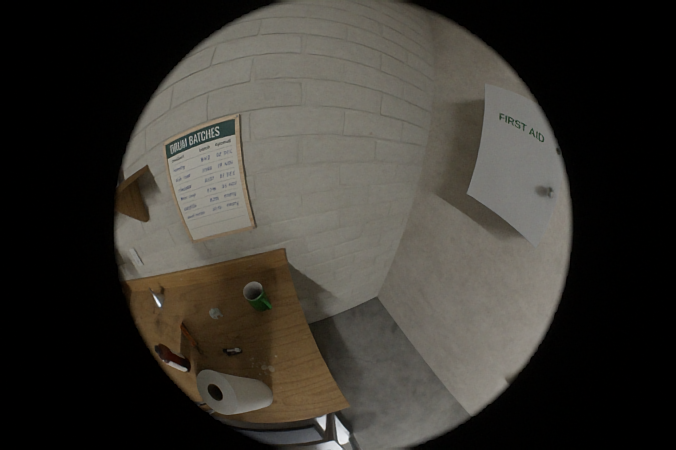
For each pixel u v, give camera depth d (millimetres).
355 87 403
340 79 368
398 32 250
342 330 1184
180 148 237
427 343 875
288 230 612
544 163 114
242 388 137
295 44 224
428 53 343
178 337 228
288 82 313
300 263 742
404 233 1016
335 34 232
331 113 433
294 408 199
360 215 749
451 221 670
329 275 904
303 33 199
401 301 1148
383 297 1394
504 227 399
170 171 246
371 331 1181
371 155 592
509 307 338
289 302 526
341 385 754
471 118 403
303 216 614
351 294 1197
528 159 176
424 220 839
